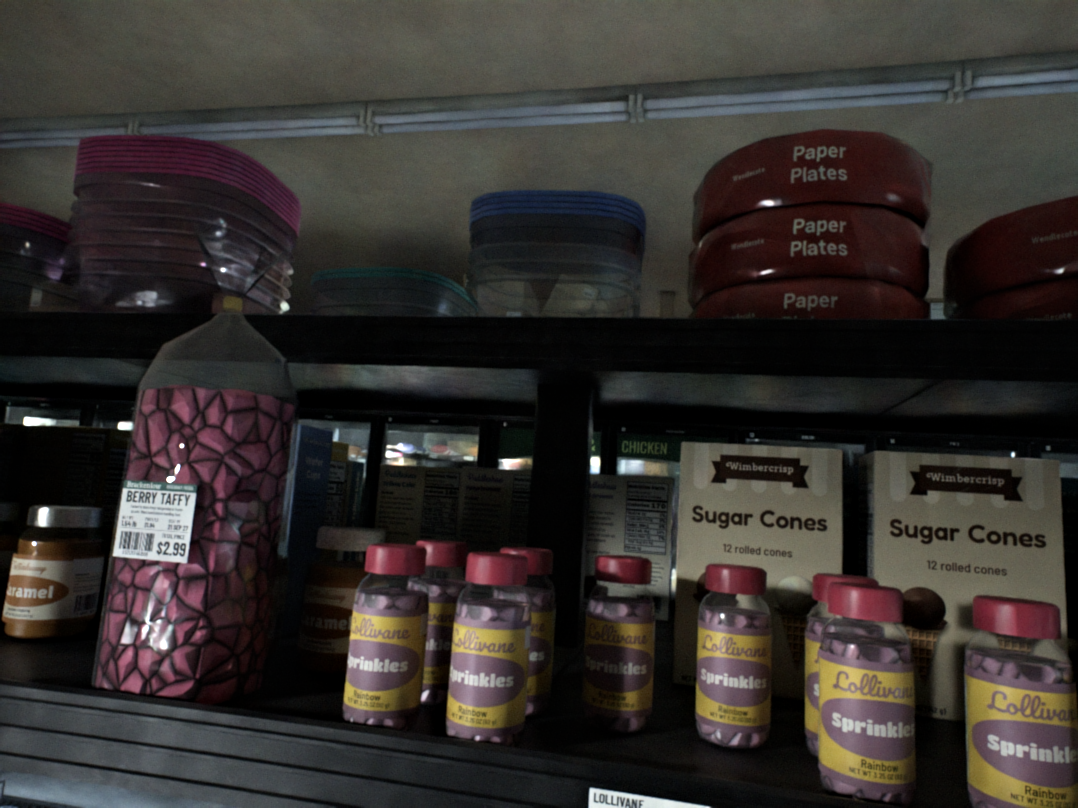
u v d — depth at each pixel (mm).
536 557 499
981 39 2606
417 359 634
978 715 374
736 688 452
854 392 708
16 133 3655
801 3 2473
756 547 608
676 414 926
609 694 465
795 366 563
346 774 402
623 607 472
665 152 3535
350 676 438
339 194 4303
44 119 3633
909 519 587
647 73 2911
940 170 3553
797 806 355
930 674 568
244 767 416
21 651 588
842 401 765
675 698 565
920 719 560
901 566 583
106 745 437
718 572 472
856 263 641
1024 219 637
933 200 3878
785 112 3128
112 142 782
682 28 2632
